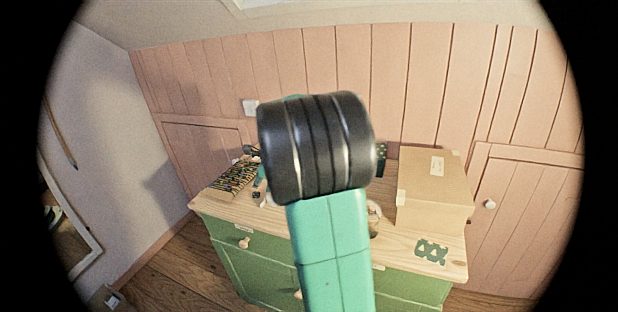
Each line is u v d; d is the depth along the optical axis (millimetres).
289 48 878
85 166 1107
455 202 555
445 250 569
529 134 701
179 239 1653
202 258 1502
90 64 1059
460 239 592
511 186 796
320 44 828
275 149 176
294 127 182
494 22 595
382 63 782
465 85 715
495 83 675
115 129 1240
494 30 607
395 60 761
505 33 598
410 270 553
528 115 676
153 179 1505
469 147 808
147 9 830
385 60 773
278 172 178
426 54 716
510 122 711
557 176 706
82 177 1096
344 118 187
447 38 670
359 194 207
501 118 717
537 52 582
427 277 562
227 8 767
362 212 212
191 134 1344
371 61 795
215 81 1095
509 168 769
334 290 223
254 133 1169
